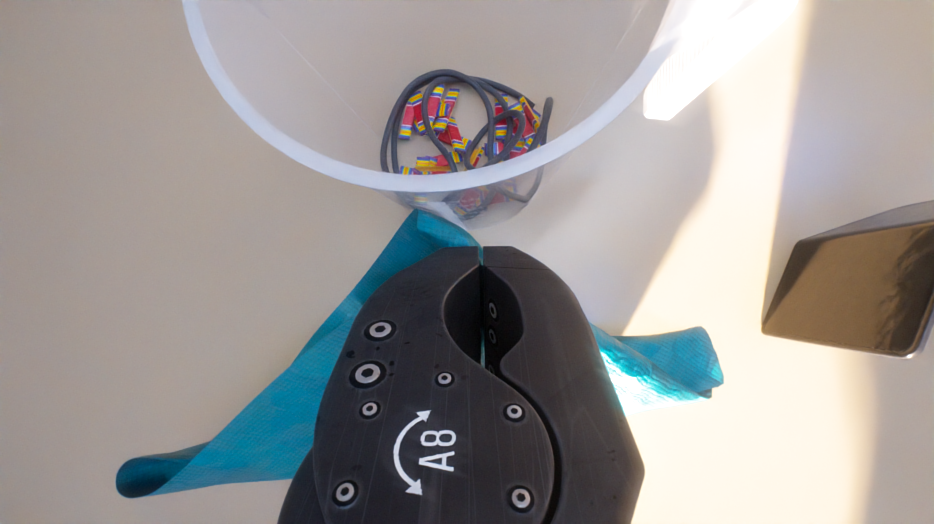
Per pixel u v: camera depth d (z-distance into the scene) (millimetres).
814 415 275
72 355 327
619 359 199
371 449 74
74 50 347
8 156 345
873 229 227
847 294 224
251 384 312
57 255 335
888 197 280
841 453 271
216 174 327
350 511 65
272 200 321
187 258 324
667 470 280
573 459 71
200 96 333
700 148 294
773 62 294
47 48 350
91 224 334
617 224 295
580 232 297
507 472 69
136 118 337
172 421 315
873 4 290
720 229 289
